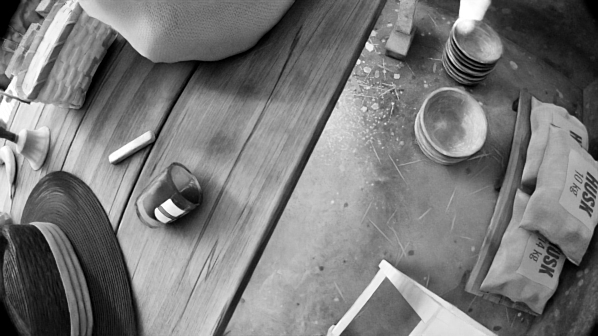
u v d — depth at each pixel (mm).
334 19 322
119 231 311
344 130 1334
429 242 1174
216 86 327
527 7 989
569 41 951
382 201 1244
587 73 1014
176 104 332
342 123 1343
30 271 218
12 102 881
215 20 257
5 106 903
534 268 831
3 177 400
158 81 345
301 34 324
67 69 298
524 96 1124
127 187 320
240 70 326
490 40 1049
